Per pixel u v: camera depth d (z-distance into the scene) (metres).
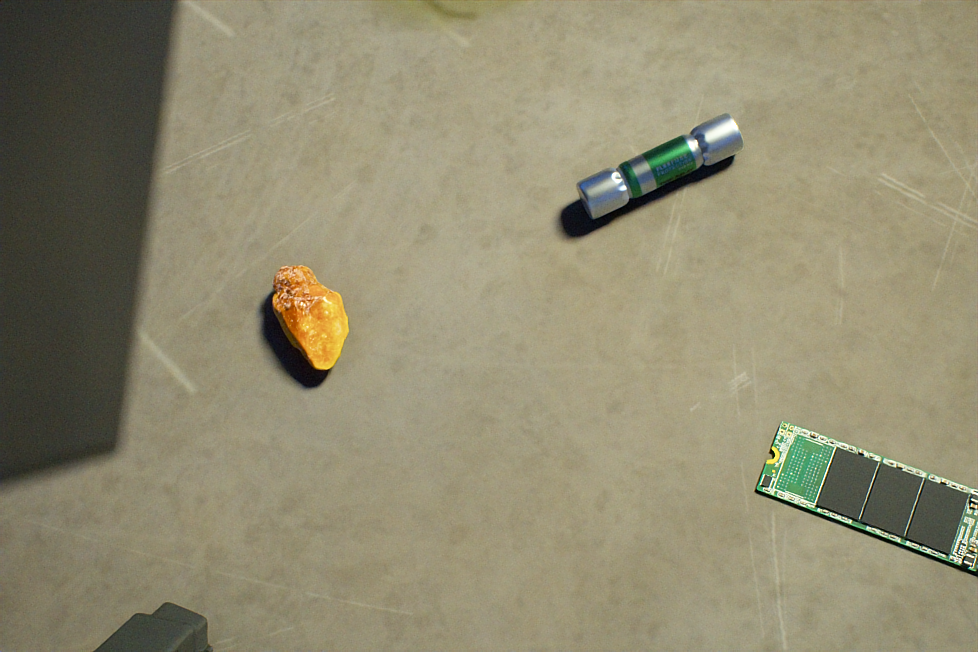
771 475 0.343
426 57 0.418
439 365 0.377
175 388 0.392
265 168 0.415
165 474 0.382
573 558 0.348
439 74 0.414
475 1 0.422
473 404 0.370
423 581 0.354
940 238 0.359
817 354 0.354
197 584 0.367
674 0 0.406
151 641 0.321
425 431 0.370
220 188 0.416
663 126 0.391
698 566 0.340
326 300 0.377
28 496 0.389
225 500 0.375
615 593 0.342
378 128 0.412
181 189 0.419
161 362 0.396
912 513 0.332
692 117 0.390
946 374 0.345
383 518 0.363
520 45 0.412
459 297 0.384
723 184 0.379
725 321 0.363
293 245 0.402
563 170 0.392
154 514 0.378
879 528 0.333
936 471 0.336
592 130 0.395
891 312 0.354
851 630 0.326
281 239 0.404
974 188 0.363
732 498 0.345
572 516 0.352
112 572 0.374
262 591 0.362
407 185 0.402
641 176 0.372
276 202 0.409
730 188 0.378
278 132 0.419
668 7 0.406
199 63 0.436
